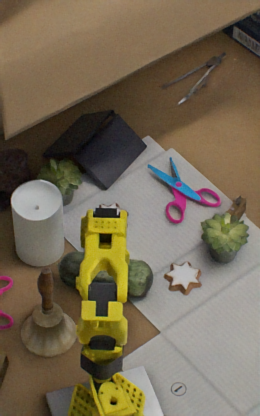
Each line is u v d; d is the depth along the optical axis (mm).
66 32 1410
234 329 1636
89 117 1874
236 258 1720
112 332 1400
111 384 1475
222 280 1692
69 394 1545
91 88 1502
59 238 1680
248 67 1998
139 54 1521
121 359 1487
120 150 1827
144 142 1870
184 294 1672
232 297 1673
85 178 1817
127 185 1810
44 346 1597
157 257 1718
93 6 1420
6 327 1623
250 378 1583
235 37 2034
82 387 1533
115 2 1437
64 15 1401
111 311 1347
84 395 1525
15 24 1369
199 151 1864
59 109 1487
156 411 1531
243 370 1591
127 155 1830
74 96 1490
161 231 1751
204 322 1643
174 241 1738
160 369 1590
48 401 1538
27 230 1639
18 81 1404
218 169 1840
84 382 1577
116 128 1835
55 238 1669
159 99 1941
